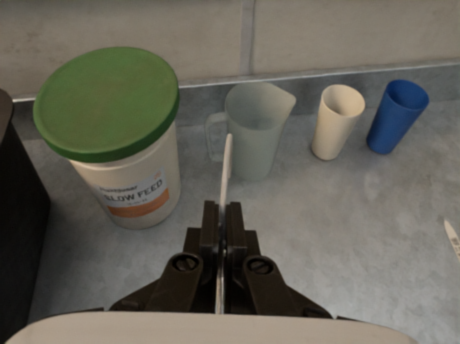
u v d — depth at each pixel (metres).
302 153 0.645
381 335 0.066
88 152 0.354
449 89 0.712
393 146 0.624
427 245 0.532
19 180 0.454
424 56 0.662
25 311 0.449
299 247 0.528
